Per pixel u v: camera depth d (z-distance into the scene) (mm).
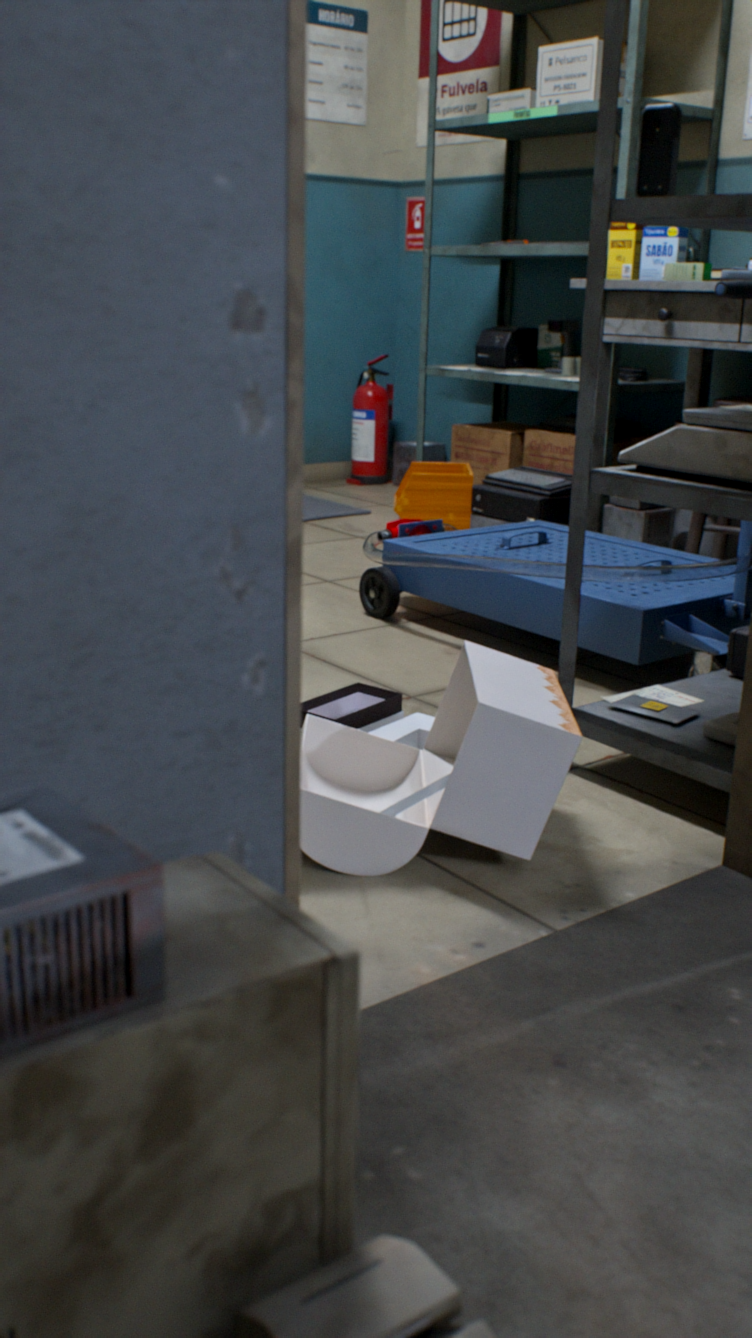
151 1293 767
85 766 882
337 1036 807
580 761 2162
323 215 4825
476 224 4711
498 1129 1212
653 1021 1398
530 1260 1050
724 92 3797
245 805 978
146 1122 731
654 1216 1103
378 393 4970
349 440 5165
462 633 2941
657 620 2472
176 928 820
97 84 769
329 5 4616
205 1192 772
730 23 3744
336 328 4990
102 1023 713
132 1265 752
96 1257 734
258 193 854
